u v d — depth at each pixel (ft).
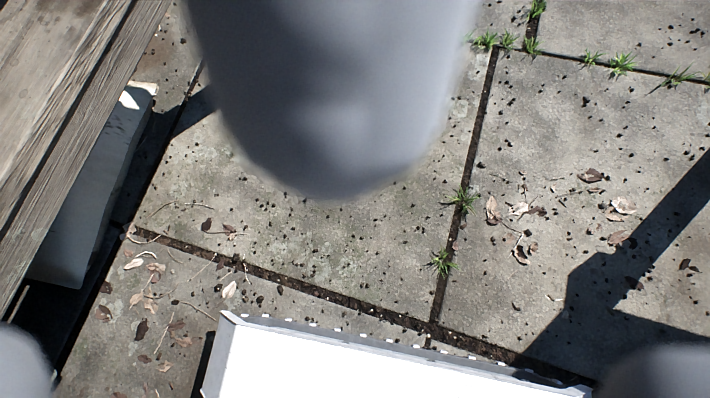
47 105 0.862
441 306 1.523
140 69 2.100
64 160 0.957
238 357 1.137
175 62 2.085
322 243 1.662
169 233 1.768
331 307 1.571
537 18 1.905
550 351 1.420
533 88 1.770
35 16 0.947
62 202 0.985
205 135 1.912
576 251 1.520
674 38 1.758
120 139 1.780
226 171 1.833
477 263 1.552
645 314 1.420
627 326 1.415
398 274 1.581
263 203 1.756
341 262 1.626
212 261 1.714
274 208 1.742
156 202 1.827
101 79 0.999
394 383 1.063
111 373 1.599
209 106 1.964
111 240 1.794
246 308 1.614
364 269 1.604
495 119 1.744
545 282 1.498
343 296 1.596
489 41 1.857
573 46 1.810
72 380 1.604
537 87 1.769
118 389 1.575
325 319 1.559
